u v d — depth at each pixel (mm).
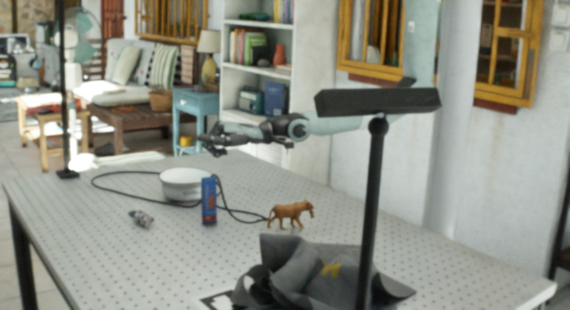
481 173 2558
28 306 1610
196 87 4071
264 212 1416
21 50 8153
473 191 2607
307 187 1625
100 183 1567
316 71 3204
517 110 2363
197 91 3905
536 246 2354
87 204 1401
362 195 3246
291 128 1520
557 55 2173
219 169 1757
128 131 4836
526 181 2365
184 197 1441
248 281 1058
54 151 3942
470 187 2619
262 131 1514
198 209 1413
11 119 5582
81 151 4069
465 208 2656
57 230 1230
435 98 706
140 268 1082
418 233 1321
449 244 1262
